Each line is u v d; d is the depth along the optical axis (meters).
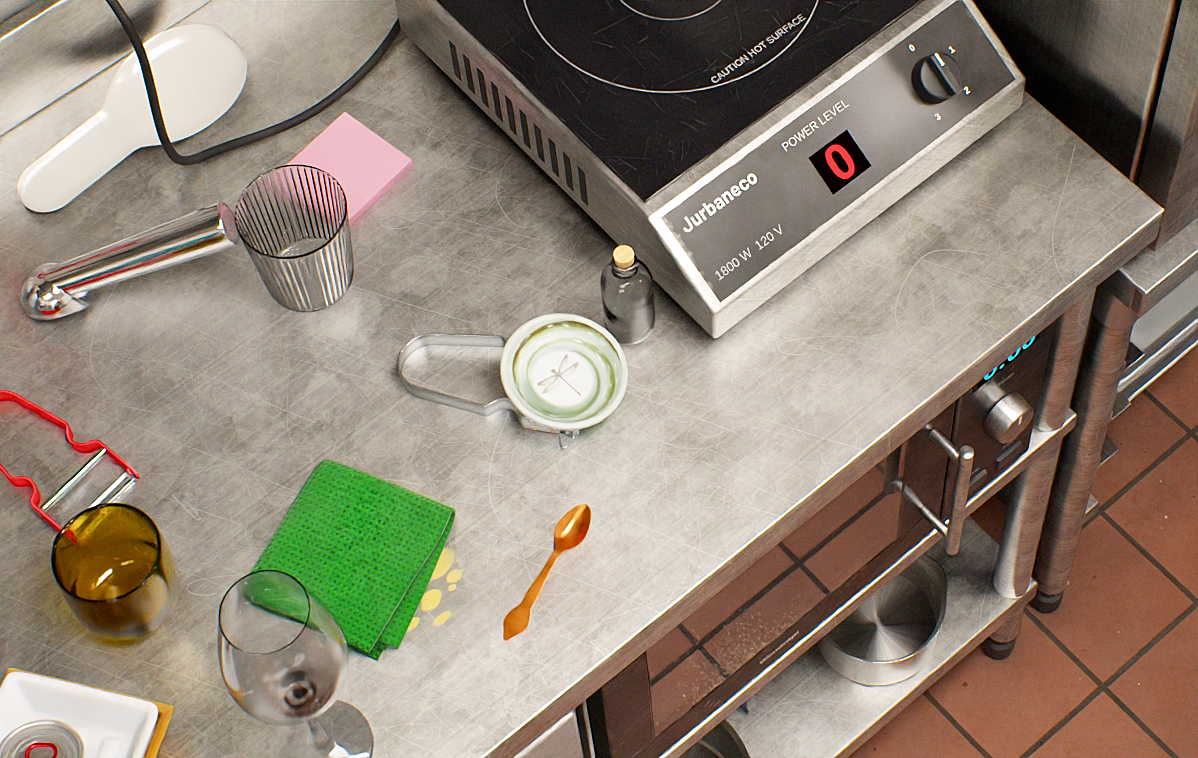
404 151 1.922
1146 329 2.480
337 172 1.901
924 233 1.865
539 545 1.734
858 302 1.834
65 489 1.758
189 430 1.793
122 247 1.817
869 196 1.825
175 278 1.865
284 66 1.971
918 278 1.844
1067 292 1.842
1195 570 2.688
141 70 1.807
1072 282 1.838
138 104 1.944
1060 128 1.914
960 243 1.859
